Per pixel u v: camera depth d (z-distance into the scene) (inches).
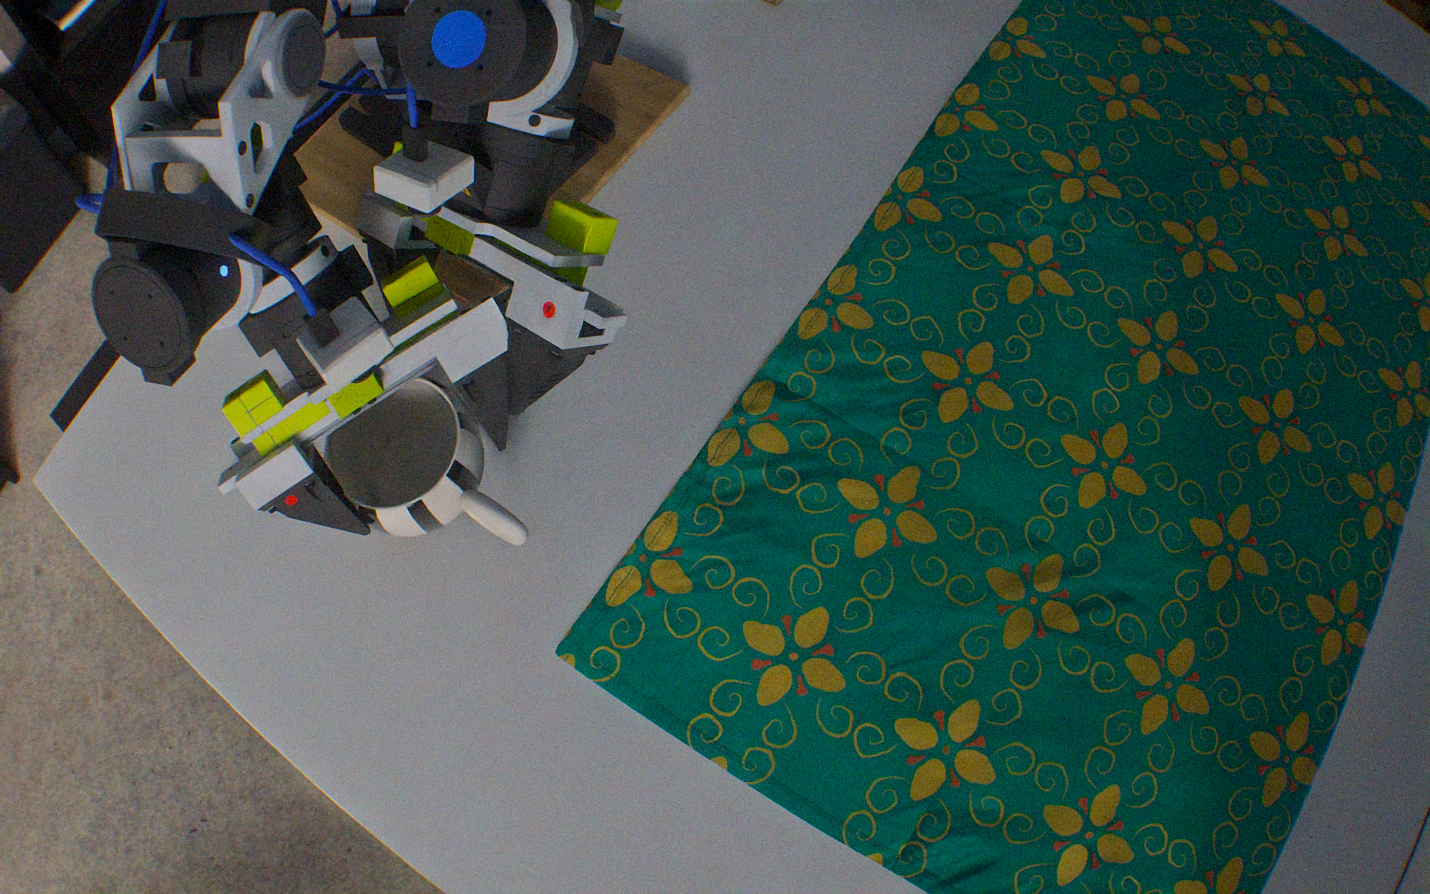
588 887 20.11
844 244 26.22
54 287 63.53
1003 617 22.21
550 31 15.49
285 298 17.06
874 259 25.98
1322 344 24.84
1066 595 22.35
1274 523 22.82
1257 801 20.08
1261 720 20.86
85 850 47.35
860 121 27.92
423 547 23.24
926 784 20.79
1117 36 29.51
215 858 47.70
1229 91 28.67
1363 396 24.17
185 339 14.13
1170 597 22.20
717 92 28.46
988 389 24.45
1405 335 24.95
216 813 48.78
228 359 25.44
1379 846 19.25
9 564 54.74
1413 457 23.37
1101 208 26.62
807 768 21.05
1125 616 22.08
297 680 21.97
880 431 24.08
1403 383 24.31
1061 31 29.51
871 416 24.23
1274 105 28.50
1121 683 21.47
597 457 24.03
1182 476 23.41
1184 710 21.12
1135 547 22.74
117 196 12.96
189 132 14.02
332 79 69.76
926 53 29.06
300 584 22.91
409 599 22.74
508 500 23.66
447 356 19.22
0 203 57.30
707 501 23.50
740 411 24.37
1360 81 29.29
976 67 28.78
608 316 18.02
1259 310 25.28
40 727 50.36
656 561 22.97
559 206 18.65
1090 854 19.94
